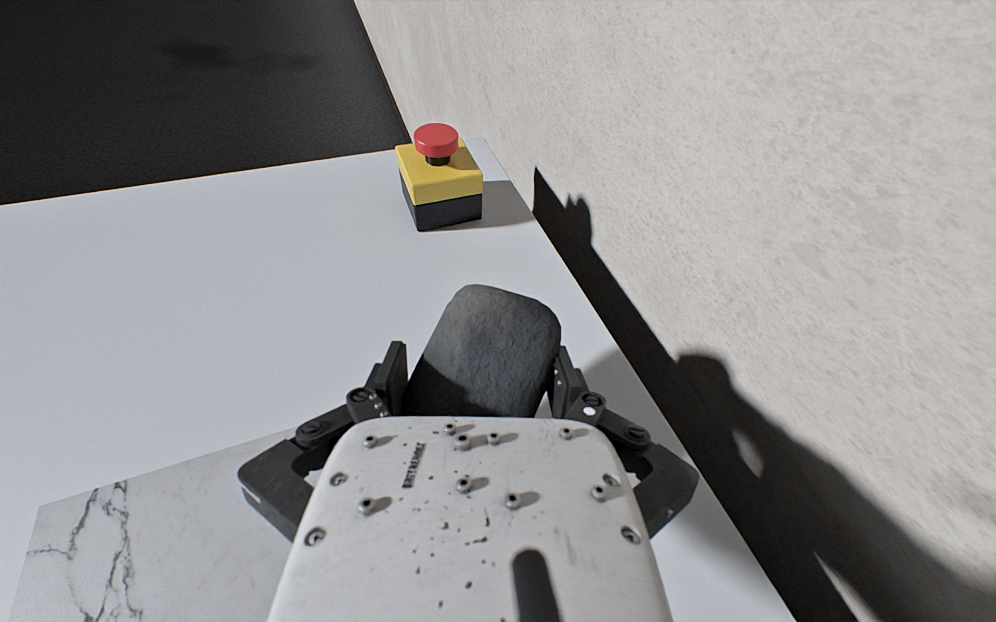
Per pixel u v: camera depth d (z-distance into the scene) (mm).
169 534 220
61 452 243
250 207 388
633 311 404
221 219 376
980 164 154
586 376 300
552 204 522
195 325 304
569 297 346
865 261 199
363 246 367
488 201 419
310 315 316
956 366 175
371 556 92
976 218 158
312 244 364
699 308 315
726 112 251
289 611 83
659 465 147
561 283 355
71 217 364
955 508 188
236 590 207
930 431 190
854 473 230
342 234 374
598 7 342
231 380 279
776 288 248
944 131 161
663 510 129
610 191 391
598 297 466
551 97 456
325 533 100
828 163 204
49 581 204
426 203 360
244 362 288
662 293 354
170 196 390
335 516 102
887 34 170
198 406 266
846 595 254
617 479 121
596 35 353
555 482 115
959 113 156
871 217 192
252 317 312
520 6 473
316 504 107
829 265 215
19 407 258
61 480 234
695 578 226
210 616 200
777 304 250
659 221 335
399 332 312
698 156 280
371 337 308
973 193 158
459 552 93
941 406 184
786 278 240
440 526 99
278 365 288
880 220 189
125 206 377
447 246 374
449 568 89
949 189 164
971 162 156
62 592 202
